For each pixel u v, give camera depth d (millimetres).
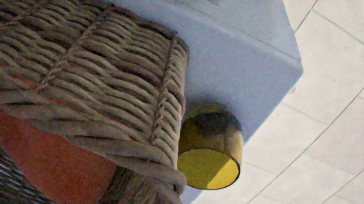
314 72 1311
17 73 201
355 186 1748
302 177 1746
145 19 341
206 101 399
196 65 368
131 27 319
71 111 181
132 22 328
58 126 176
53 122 177
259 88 374
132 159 187
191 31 342
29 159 454
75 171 453
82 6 316
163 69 289
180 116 275
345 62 1252
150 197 276
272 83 367
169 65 290
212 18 345
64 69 226
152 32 324
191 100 401
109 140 182
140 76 265
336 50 1226
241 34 346
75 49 242
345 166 1645
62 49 241
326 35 1194
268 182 1811
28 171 466
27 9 258
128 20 326
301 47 1249
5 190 515
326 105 1407
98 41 267
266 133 1571
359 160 1601
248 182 1834
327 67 1284
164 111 242
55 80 210
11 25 245
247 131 420
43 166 448
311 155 1624
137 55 275
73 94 220
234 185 1870
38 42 239
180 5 336
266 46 352
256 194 1908
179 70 314
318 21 1164
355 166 1636
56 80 210
